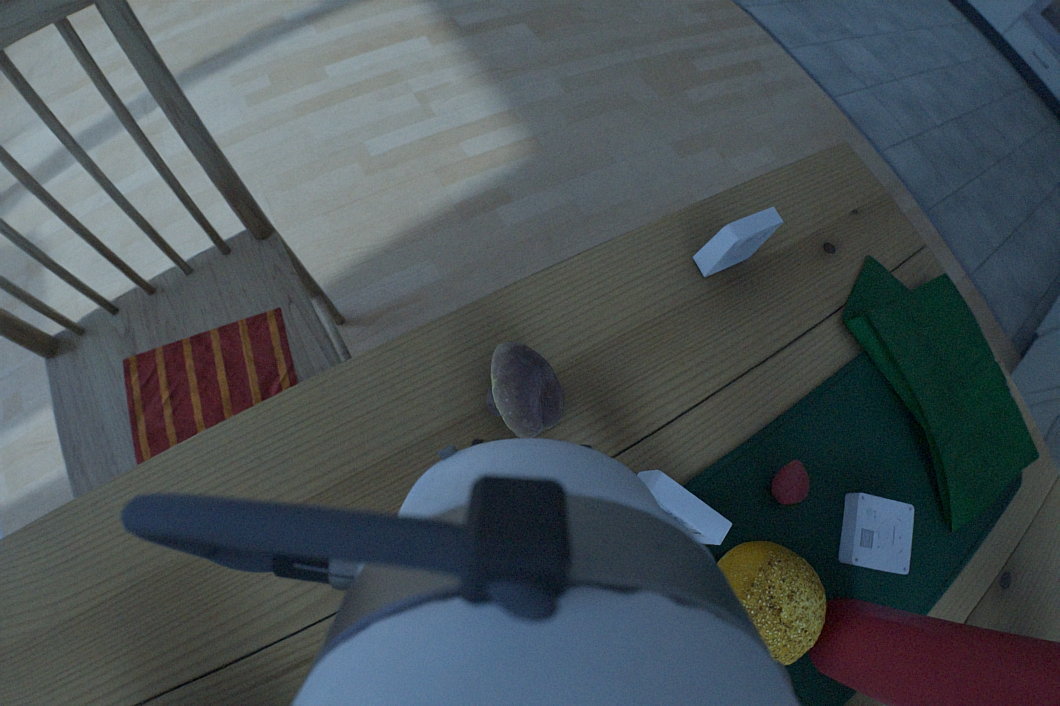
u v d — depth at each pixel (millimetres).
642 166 1283
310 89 1240
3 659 171
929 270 339
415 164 1191
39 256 401
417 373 259
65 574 196
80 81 1175
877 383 293
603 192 1234
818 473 267
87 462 466
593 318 283
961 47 1979
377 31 1350
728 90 1454
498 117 1278
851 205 348
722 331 292
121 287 984
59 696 173
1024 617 252
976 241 1423
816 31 1698
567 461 106
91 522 207
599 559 53
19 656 174
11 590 185
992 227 1471
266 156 1149
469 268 1111
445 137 1232
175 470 224
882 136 1517
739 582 216
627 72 1412
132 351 516
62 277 437
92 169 378
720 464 261
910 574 252
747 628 52
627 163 1279
